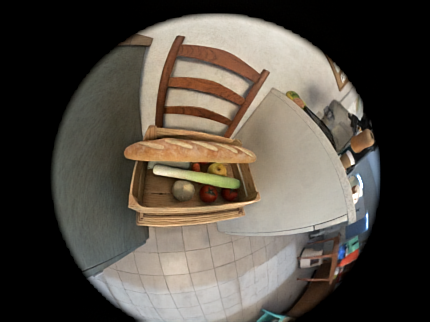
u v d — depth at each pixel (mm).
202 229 721
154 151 207
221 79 276
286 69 185
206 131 539
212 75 256
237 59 173
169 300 290
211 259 623
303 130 222
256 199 300
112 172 191
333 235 1284
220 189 406
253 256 746
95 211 100
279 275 692
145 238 442
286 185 295
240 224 512
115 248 134
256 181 433
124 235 213
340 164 120
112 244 128
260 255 773
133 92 184
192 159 266
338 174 127
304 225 210
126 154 187
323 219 155
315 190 196
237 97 313
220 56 164
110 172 180
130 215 305
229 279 563
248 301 434
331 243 1228
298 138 245
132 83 148
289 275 717
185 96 326
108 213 153
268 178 372
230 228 597
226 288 504
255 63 197
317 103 301
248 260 711
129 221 284
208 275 540
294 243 1020
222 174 362
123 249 174
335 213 122
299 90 270
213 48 131
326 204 156
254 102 386
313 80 172
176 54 124
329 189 153
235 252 716
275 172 341
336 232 1213
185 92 308
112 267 238
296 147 256
